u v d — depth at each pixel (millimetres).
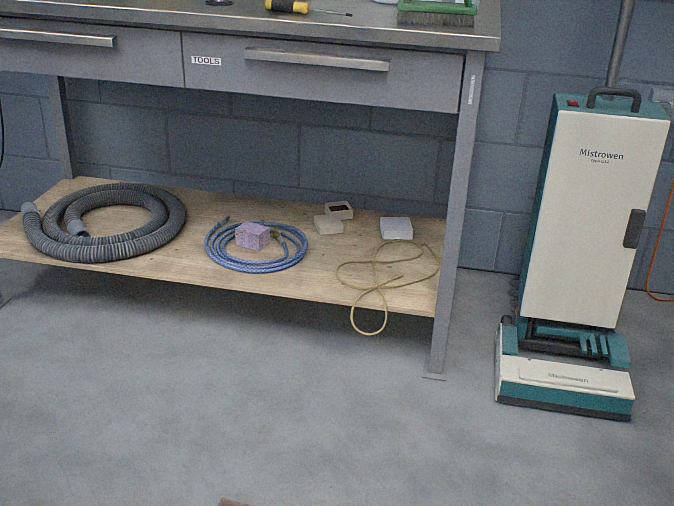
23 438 1690
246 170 2428
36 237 2032
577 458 1701
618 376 1835
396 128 2258
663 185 2185
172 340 2040
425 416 1807
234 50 1626
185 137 2412
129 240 2059
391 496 1582
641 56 2023
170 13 1585
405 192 2357
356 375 1936
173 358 1970
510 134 2199
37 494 1549
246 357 1986
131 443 1690
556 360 2025
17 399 1805
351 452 1692
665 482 1645
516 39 2064
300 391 1872
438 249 2146
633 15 1976
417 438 1739
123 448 1675
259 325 2118
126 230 2177
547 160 1741
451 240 1748
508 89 2136
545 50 2064
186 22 1588
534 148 2208
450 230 1736
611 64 1702
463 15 1578
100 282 2287
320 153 2347
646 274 2333
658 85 2052
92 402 1806
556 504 1579
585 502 1586
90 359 1953
